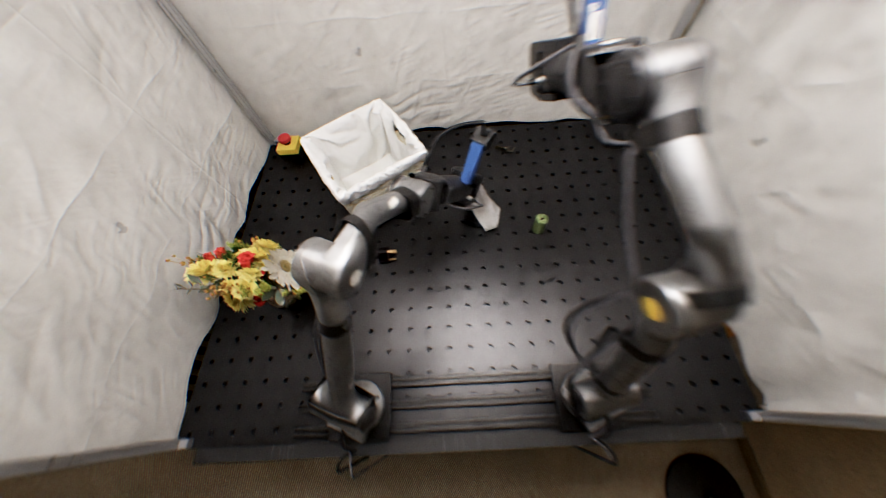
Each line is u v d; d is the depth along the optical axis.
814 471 1.013
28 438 0.469
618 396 0.519
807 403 0.591
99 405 0.563
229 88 0.913
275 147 1.108
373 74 0.925
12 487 1.342
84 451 0.525
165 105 0.738
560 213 0.926
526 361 0.739
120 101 0.633
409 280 0.849
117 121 0.622
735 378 0.702
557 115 1.088
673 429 0.666
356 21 0.796
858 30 0.477
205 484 1.315
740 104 0.690
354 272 0.388
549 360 0.738
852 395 0.523
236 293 0.592
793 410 0.610
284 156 1.050
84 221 0.566
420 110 1.053
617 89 0.290
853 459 0.906
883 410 0.477
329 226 0.942
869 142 0.478
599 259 0.852
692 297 0.288
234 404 0.725
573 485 1.257
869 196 0.477
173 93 0.754
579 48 0.344
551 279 0.832
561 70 0.408
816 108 0.551
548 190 0.967
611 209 0.924
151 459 1.366
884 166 0.460
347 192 0.734
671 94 0.268
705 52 0.266
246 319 0.819
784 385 0.635
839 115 0.510
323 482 1.300
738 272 0.269
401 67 0.908
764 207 0.649
